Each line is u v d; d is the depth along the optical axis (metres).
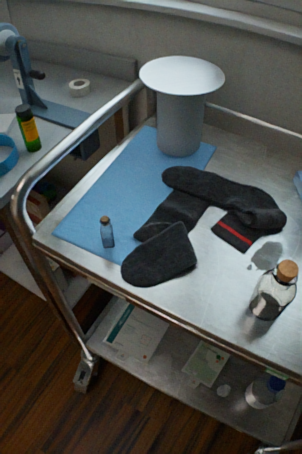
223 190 0.621
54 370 1.234
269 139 0.778
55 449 1.047
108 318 1.062
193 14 0.627
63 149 0.560
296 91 0.656
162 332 0.996
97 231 0.573
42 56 0.929
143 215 0.594
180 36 0.702
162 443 1.069
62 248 0.554
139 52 0.786
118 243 0.558
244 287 0.507
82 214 0.597
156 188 0.634
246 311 0.483
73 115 0.740
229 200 0.606
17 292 1.442
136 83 0.684
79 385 1.101
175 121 0.616
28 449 1.041
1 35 0.643
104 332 1.032
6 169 0.632
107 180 0.648
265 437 0.824
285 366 0.429
